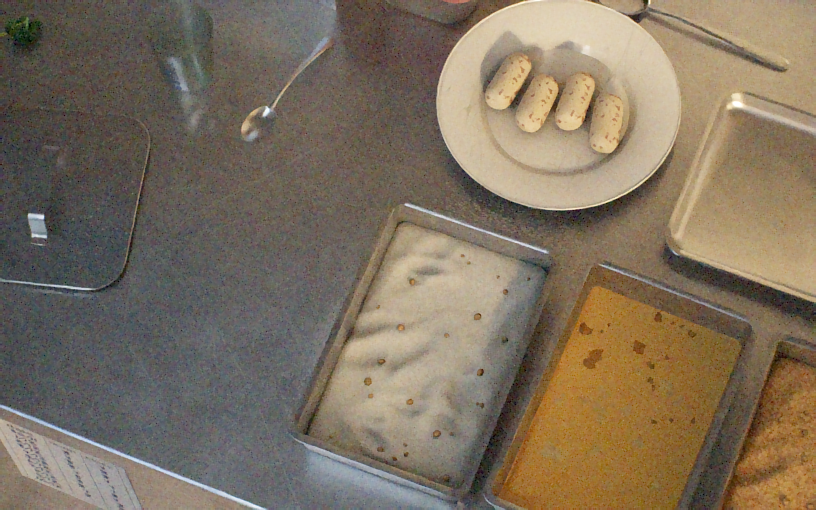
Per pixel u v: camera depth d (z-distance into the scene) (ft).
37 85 5.892
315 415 5.357
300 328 5.530
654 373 5.409
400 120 5.804
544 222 5.649
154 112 5.840
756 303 5.523
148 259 5.635
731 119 5.761
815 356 5.318
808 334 5.478
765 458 5.264
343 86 5.859
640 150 5.687
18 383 5.482
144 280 5.607
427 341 5.435
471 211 5.671
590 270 5.421
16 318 5.567
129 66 5.911
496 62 5.843
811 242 5.585
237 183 5.731
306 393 5.287
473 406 5.352
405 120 5.804
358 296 5.434
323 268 5.607
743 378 5.428
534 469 5.301
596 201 5.598
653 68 5.793
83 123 5.802
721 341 5.444
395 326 5.450
